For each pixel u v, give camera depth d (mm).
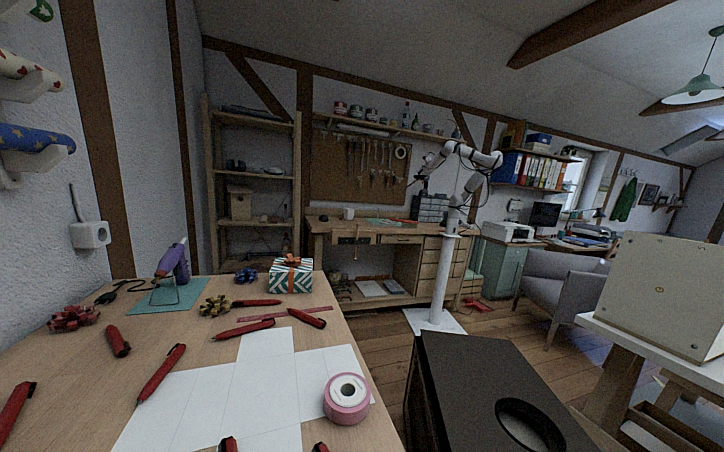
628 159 3644
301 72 1857
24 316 486
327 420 367
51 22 543
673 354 788
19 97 418
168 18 1117
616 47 1924
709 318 722
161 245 1056
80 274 624
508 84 2279
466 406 790
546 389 893
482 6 1638
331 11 1586
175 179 1199
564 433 731
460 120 2455
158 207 1029
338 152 2095
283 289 738
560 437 723
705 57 1938
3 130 377
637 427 1327
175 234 1200
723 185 4175
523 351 1921
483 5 1629
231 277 816
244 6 1502
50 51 541
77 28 612
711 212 4290
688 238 4530
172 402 370
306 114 1947
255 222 1767
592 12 1517
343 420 357
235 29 1602
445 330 2080
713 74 2160
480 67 2085
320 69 1896
